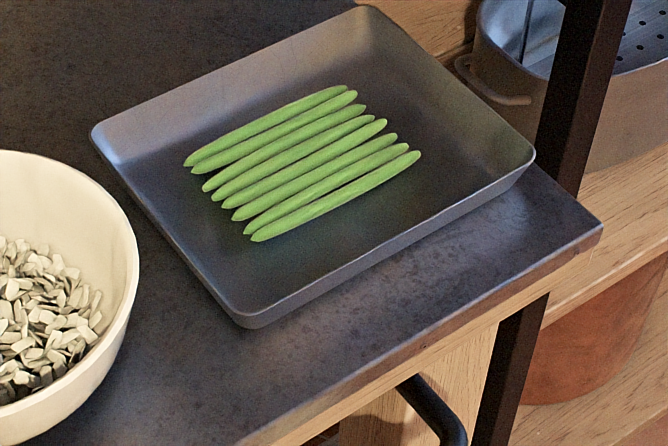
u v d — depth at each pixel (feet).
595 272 3.616
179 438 1.932
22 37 2.525
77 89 2.433
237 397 1.984
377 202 2.261
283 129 2.333
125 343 2.044
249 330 2.071
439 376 2.505
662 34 4.231
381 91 2.453
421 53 2.407
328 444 3.357
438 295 2.134
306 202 2.224
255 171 2.255
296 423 1.999
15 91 2.422
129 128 2.282
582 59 2.678
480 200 2.219
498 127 2.295
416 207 2.256
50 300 2.008
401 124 2.395
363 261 2.087
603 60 2.701
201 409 1.967
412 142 2.364
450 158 2.340
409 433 2.610
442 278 2.159
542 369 4.722
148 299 2.105
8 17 2.564
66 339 1.939
